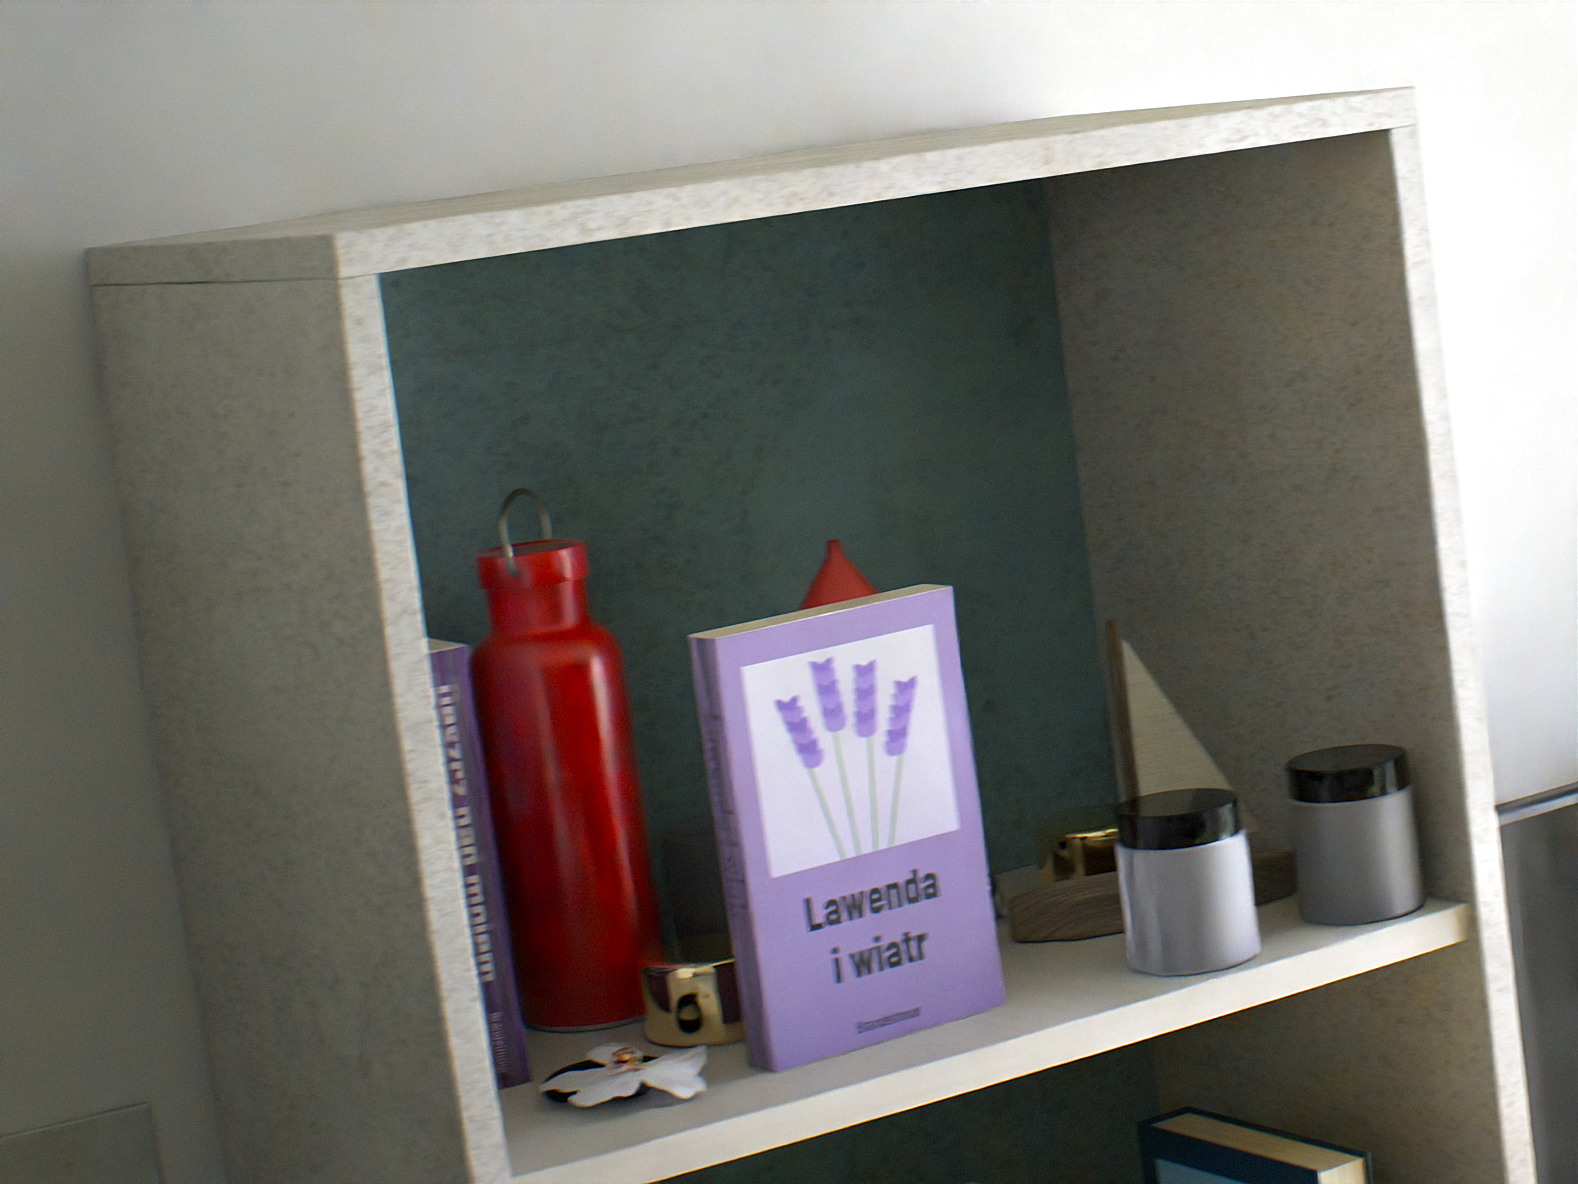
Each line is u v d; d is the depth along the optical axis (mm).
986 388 1951
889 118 1929
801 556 1881
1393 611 1786
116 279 1630
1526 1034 2020
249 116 1716
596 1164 1487
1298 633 1848
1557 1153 2031
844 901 1616
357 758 1473
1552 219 2201
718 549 1853
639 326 1830
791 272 1883
